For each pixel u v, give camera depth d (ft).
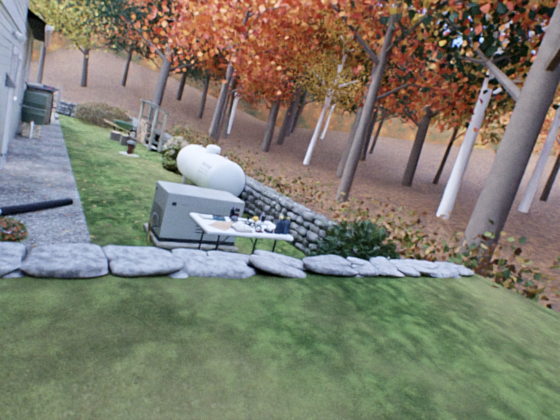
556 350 8.869
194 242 17.140
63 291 5.493
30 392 3.638
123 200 21.628
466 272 13.731
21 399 3.535
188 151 30.071
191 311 5.954
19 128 35.216
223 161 25.831
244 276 7.845
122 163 32.677
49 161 25.843
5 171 20.613
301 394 4.736
